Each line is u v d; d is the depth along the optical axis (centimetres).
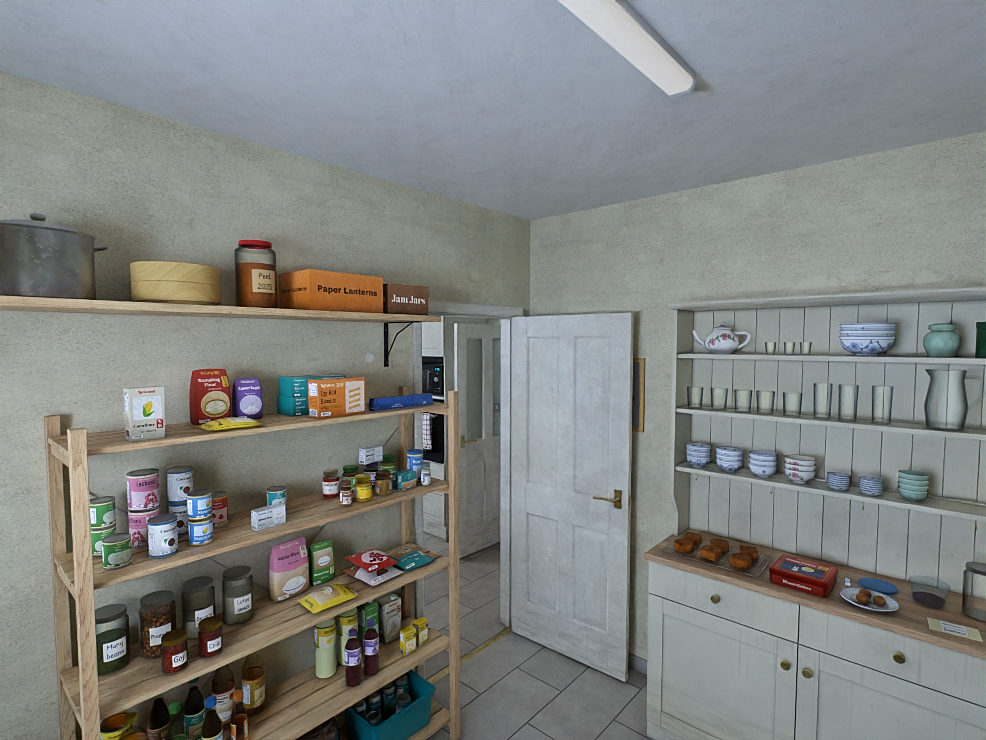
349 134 190.6
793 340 231.1
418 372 261.6
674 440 248.3
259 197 200.7
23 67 143.7
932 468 201.3
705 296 257.2
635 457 286.1
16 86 148.3
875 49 135.4
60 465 156.0
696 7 118.3
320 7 118.1
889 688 179.0
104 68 144.3
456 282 281.3
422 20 122.9
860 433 216.1
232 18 122.0
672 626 231.0
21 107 149.2
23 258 131.1
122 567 147.3
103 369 166.0
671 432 249.1
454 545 233.0
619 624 279.6
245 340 198.9
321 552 214.0
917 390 203.3
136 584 175.1
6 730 152.0
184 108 169.1
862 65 143.3
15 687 153.1
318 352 221.9
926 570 203.8
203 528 163.0
